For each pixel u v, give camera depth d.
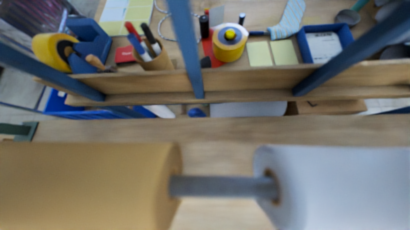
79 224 0.108
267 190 0.130
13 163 0.131
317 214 0.099
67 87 0.281
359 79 0.292
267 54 0.371
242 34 0.328
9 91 1.424
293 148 0.149
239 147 0.303
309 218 0.099
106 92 0.360
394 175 0.107
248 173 0.285
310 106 0.709
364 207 0.097
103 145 0.156
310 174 0.112
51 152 0.143
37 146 0.158
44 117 1.292
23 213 0.110
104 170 0.120
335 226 0.098
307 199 0.102
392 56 0.306
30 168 0.126
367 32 0.170
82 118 0.911
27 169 0.125
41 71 0.231
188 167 0.298
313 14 0.403
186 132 0.323
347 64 0.204
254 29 0.403
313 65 0.252
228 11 0.434
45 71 0.237
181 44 0.165
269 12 0.419
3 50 0.189
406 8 0.135
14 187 0.116
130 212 0.104
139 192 0.107
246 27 0.408
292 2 0.415
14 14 0.895
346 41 0.348
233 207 0.269
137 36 0.265
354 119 0.302
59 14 1.200
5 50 0.191
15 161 0.133
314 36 0.369
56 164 0.127
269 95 0.335
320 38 0.365
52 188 0.113
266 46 0.379
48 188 0.113
